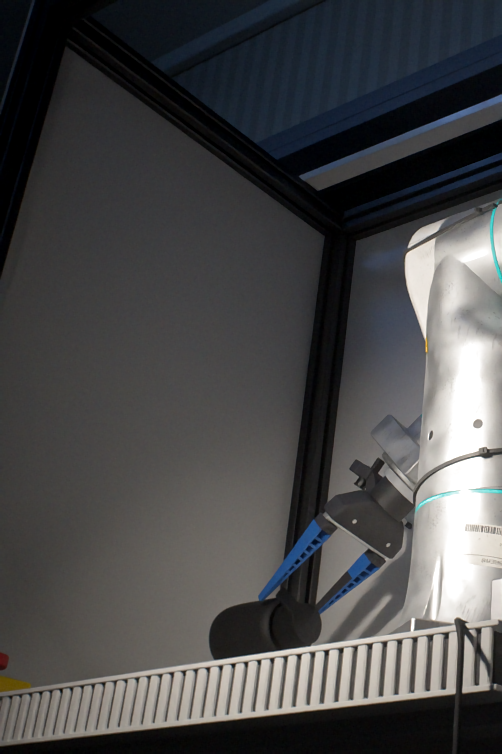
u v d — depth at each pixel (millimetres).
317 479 1849
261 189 1967
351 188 3488
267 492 1807
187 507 1665
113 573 1532
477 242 1065
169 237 1765
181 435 1689
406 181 3449
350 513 1473
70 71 1681
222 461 1744
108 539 1539
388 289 1992
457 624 746
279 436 1860
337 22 2693
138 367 1653
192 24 2920
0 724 981
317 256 2053
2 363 1470
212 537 1691
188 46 2960
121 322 1647
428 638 784
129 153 1738
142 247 1714
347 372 1959
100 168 1684
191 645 1611
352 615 1730
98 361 1596
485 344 1011
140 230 1719
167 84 1785
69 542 1488
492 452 959
